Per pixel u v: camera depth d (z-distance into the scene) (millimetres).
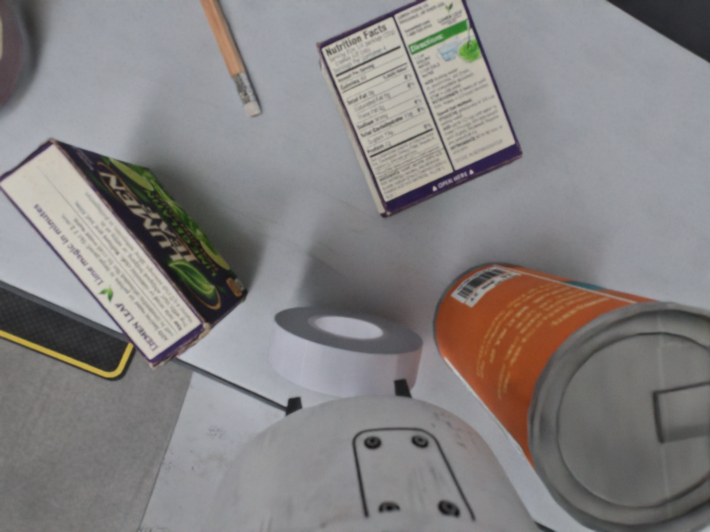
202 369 224
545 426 119
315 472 76
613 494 123
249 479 83
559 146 217
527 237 222
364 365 152
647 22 209
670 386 119
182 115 205
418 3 178
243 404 397
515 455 238
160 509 406
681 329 117
